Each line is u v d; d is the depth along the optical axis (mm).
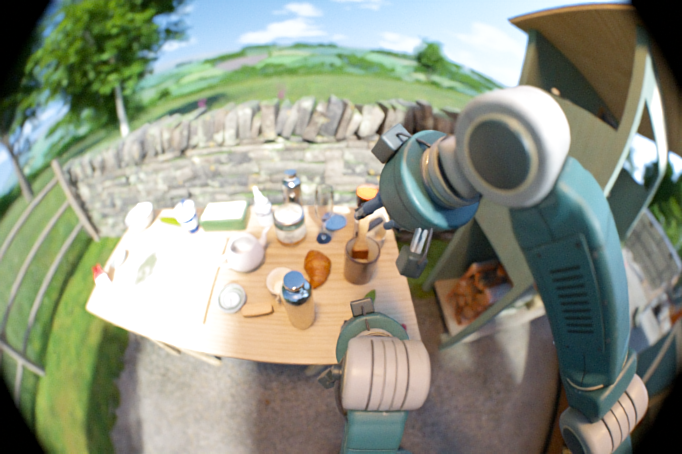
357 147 1330
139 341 940
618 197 536
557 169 66
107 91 1549
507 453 519
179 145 1132
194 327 480
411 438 755
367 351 152
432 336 1227
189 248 658
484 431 698
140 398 654
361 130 1213
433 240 1865
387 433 128
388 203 210
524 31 348
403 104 1187
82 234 1417
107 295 462
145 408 620
